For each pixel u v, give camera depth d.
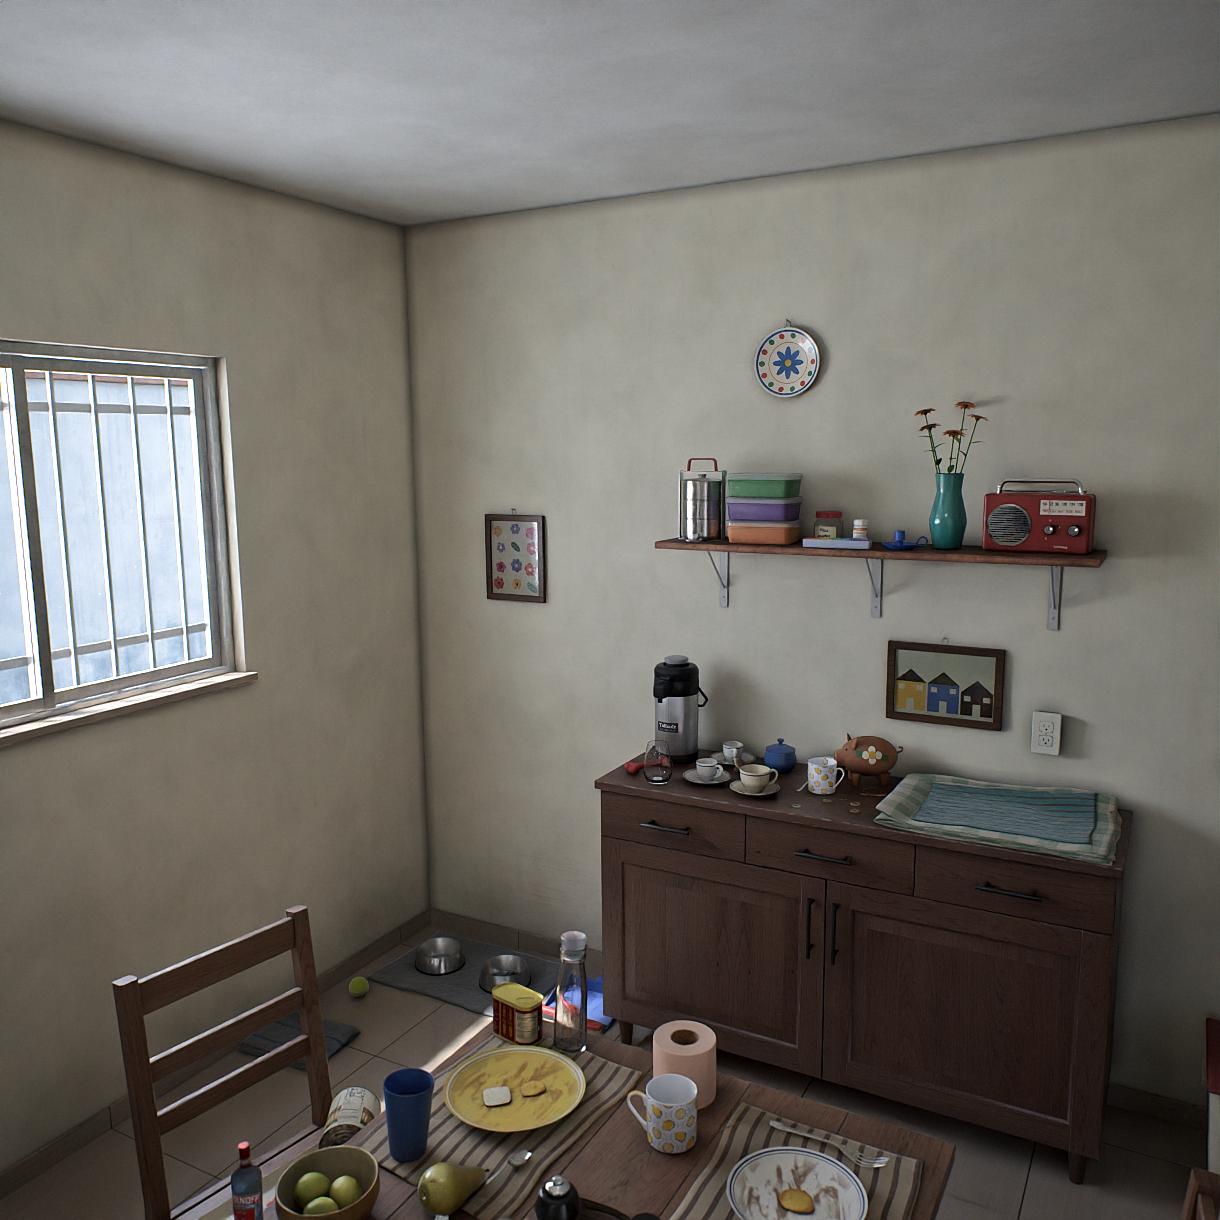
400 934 3.923
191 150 2.721
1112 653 2.780
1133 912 2.844
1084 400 2.729
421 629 3.915
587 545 3.516
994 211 2.771
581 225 3.363
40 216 2.550
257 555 3.211
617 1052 1.904
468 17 1.892
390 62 2.110
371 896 3.777
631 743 3.539
